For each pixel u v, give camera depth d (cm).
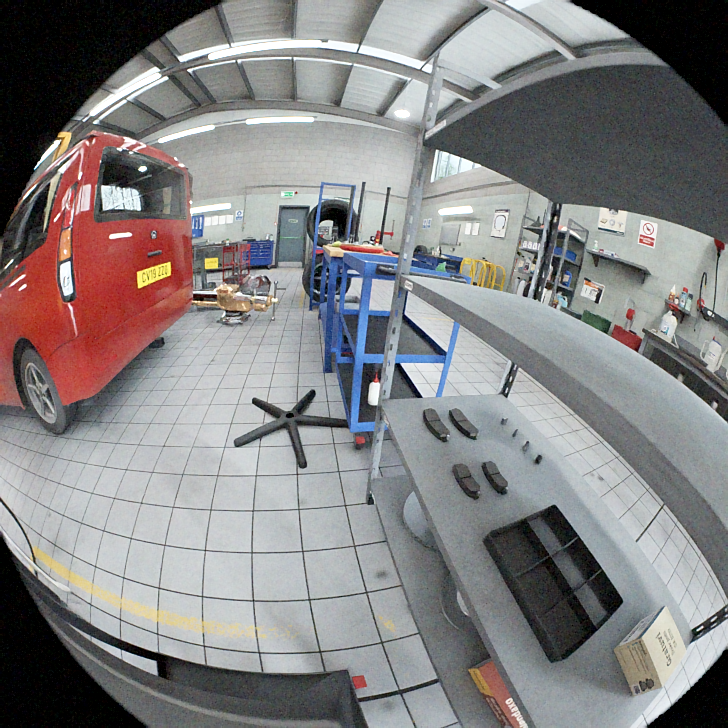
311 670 42.5
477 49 162.6
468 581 36.1
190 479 92.3
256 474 106.4
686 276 130.9
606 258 222.1
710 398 119.5
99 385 80.1
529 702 13.9
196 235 576.1
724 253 72.8
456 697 31.9
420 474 57.7
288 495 101.0
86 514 47.6
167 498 79.2
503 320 33.8
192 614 44.5
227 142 442.5
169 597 45.1
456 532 45.2
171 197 142.5
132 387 133.1
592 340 38.9
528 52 122.1
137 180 101.5
